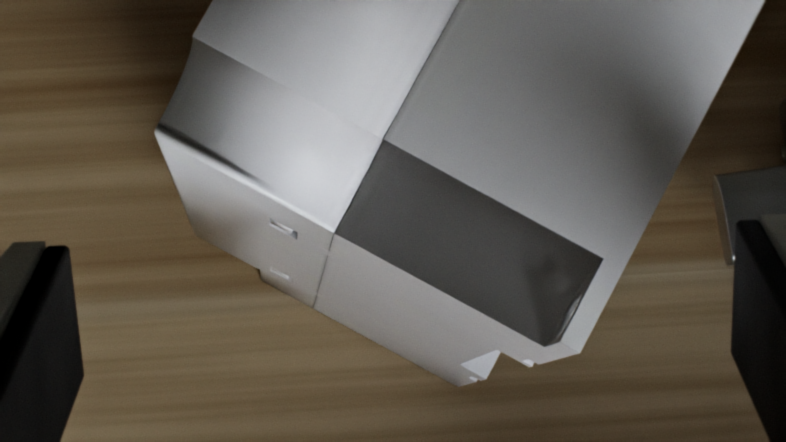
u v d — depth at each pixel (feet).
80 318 0.784
